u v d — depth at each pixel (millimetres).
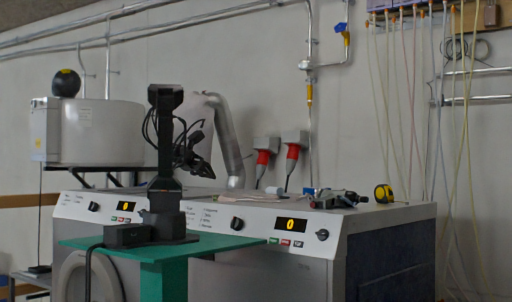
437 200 2367
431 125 2386
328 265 1538
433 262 2054
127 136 3106
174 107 1508
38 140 2999
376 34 2563
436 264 2179
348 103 2661
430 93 2390
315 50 2790
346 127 2668
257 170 2875
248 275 1735
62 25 4218
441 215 2355
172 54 3523
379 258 1734
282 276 1645
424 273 1975
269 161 2987
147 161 3687
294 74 2878
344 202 1805
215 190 2633
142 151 3249
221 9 3234
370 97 2583
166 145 1526
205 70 3321
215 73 3264
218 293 1823
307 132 2776
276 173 2954
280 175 2936
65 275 2358
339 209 1728
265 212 1748
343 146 2679
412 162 2443
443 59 2253
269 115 2988
